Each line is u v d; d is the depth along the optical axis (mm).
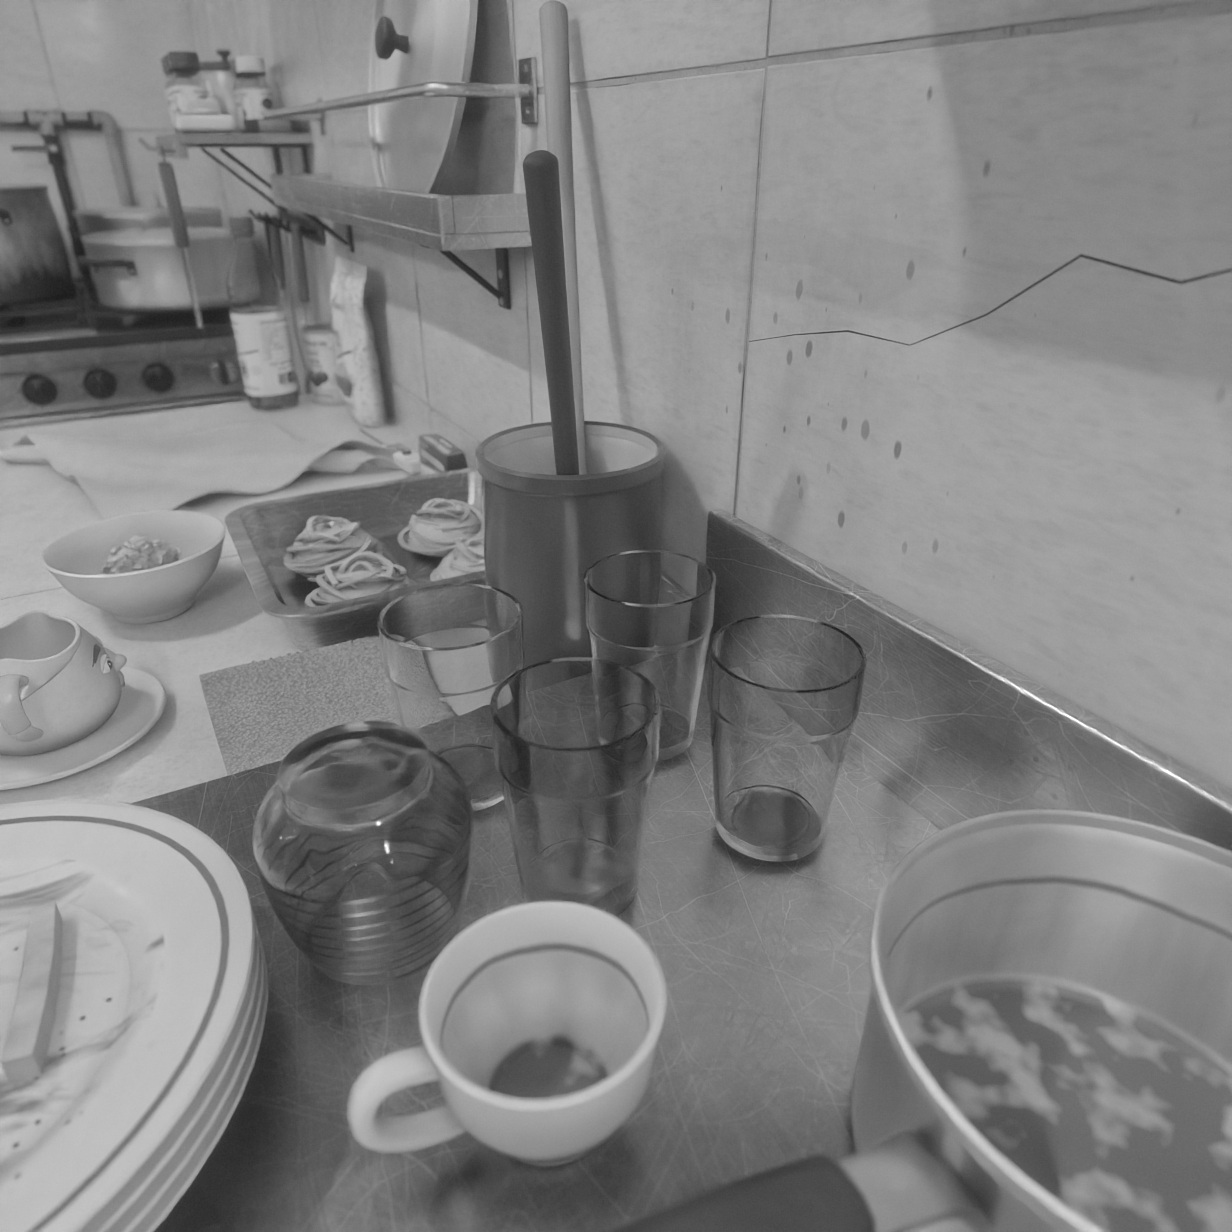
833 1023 357
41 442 1083
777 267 490
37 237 1857
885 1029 269
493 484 573
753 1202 202
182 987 316
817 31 426
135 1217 263
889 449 447
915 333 416
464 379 986
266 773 501
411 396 1187
